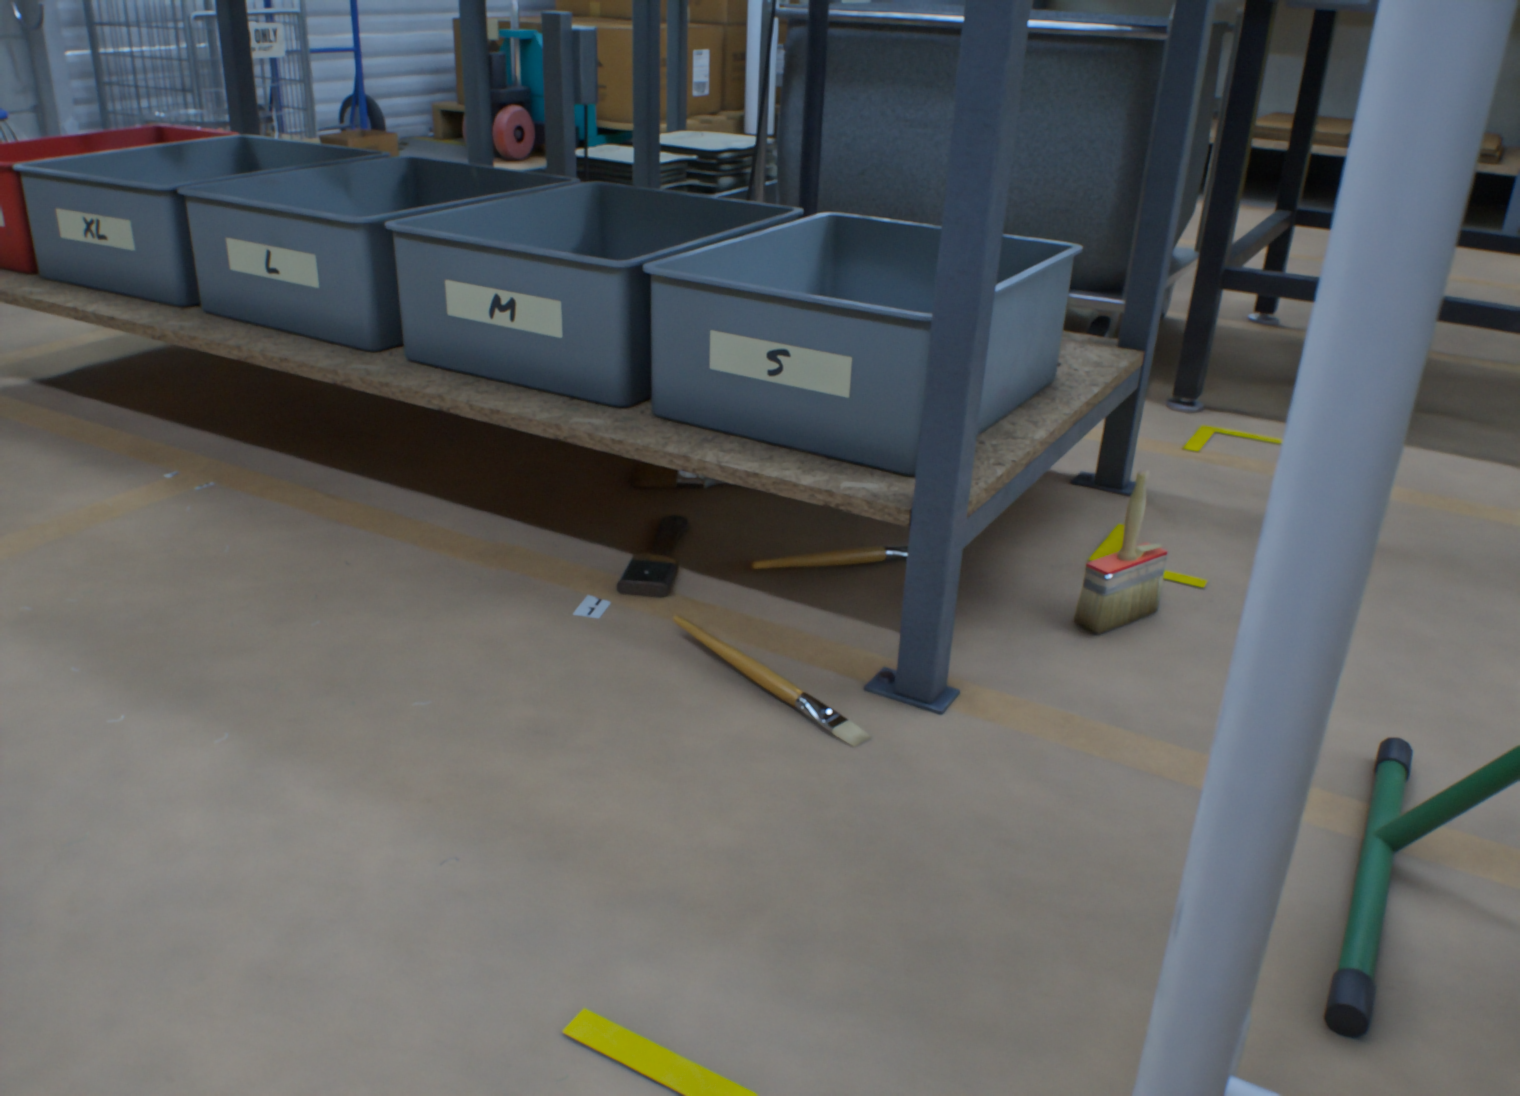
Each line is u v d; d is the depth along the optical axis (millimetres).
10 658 1231
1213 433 1966
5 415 1857
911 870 987
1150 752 1150
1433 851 1033
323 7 4297
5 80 3496
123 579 1392
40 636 1272
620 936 909
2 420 1839
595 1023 832
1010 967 897
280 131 3644
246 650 1260
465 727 1147
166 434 1806
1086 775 1113
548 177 1773
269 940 895
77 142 2027
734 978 876
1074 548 1554
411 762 1095
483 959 885
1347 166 303
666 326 1287
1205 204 2513
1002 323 1288
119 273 1705
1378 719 1217
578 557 1481
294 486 1646
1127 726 1189
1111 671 1282
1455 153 284
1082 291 2201
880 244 1562
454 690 1204
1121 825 1050
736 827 1027
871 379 1186
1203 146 2391
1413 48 278
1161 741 1167
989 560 1514
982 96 969
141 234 1653
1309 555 330
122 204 1650
